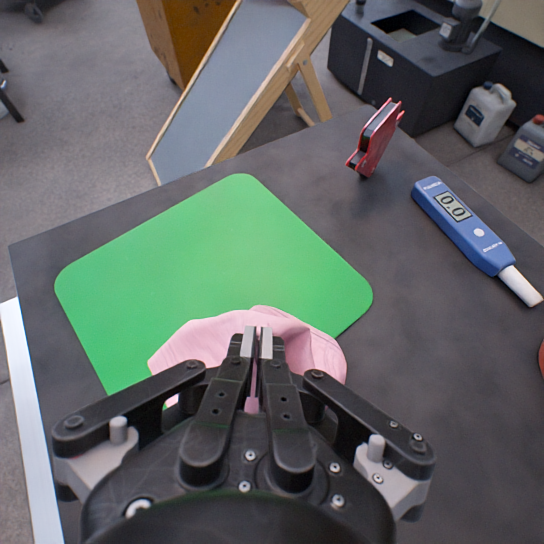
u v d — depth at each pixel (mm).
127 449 110
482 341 318
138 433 123
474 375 302
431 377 302
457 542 242
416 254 370
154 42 1895
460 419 284
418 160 447
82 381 303
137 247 376
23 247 380
